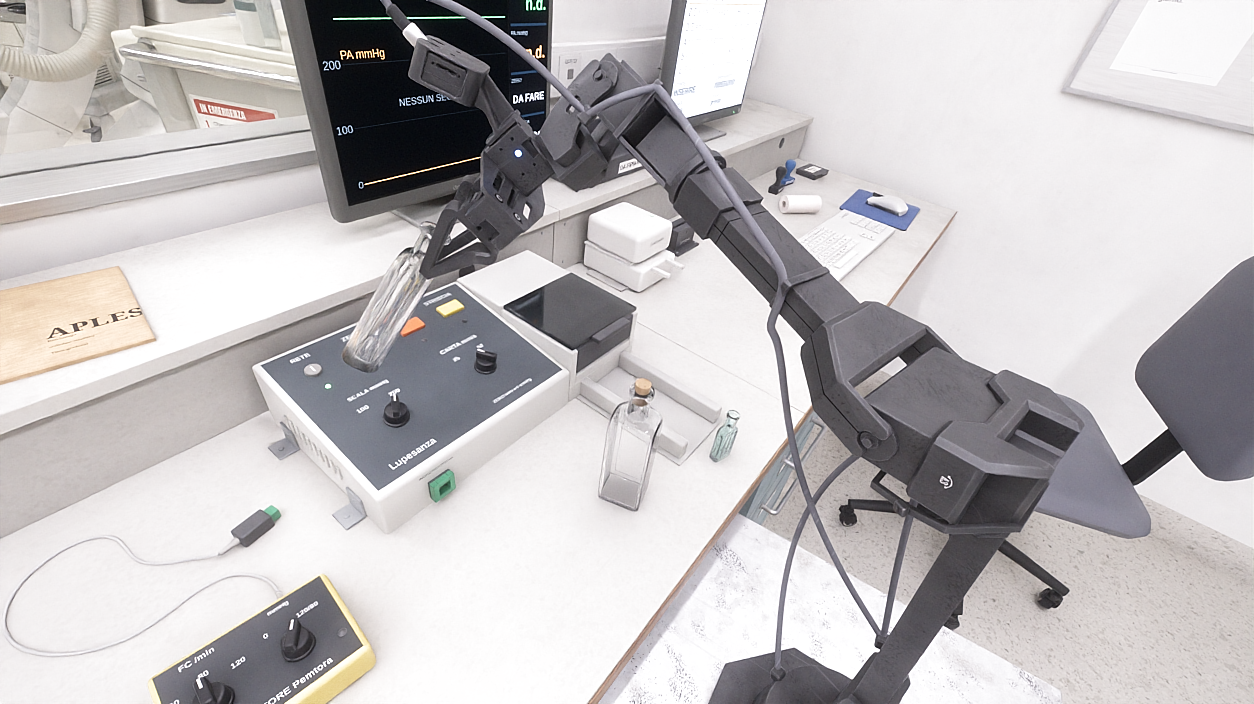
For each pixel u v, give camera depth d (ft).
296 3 1.880
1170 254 4.652
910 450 0.869
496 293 2.589
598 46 3.894
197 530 1.812
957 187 5.393
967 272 5.675
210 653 1.415
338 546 1.831
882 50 5.270
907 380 0.964
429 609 1.707
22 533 1.730
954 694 1.921
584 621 1.740
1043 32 4.526
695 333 3.102
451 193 2.797
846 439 0.933
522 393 2.229
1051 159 4.856
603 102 1.176
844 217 4.697
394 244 2.562
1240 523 5.191
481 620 1.701
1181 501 5.408
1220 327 3.702
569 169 1.301
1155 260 4.729
